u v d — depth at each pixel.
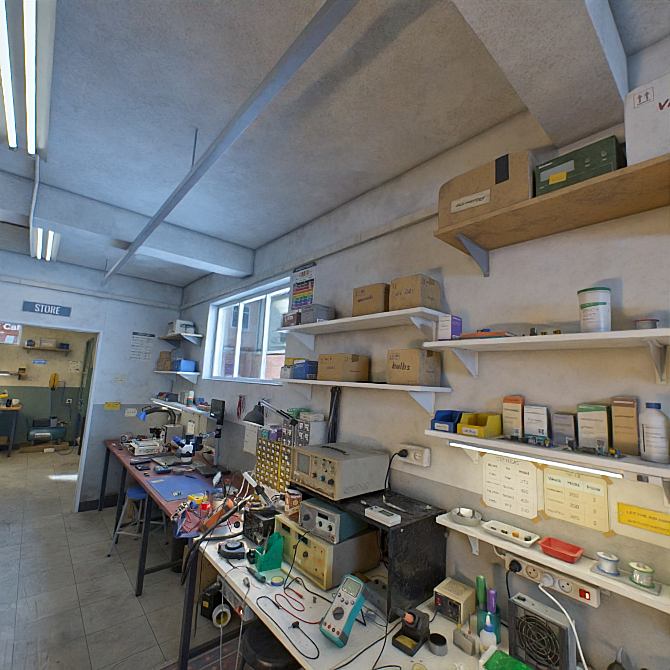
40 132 1.670
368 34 1.177
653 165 0.894
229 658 1.989
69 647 2.012
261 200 2.323
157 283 4.580
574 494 1.163
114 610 2.341
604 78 1.029
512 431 1.296
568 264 1.265
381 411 1.845
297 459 1.748
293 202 2.327
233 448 3.073
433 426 1.382
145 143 1.804
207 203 2.404
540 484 1.244
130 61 1.329
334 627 1.122
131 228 2.575
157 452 3.439
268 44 1.231
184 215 2.606
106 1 1.116
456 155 1.690
